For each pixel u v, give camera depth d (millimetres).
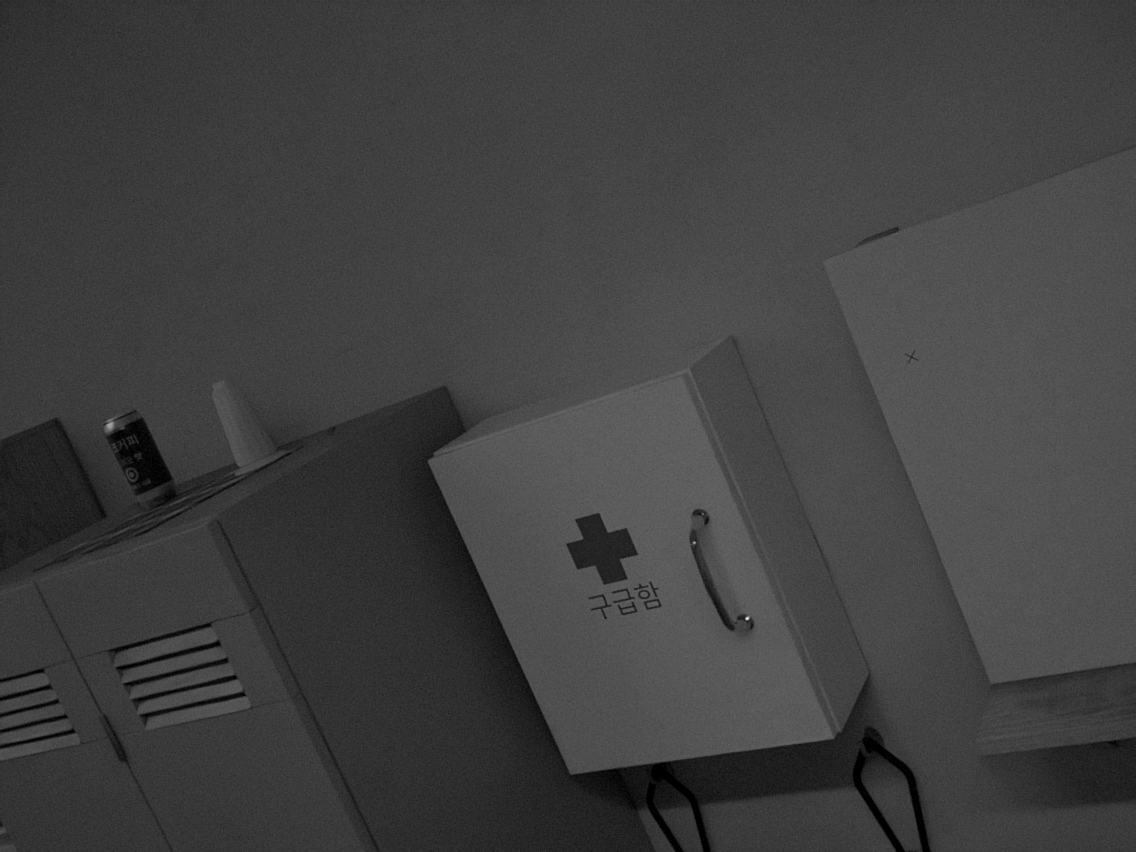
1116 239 1113
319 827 1272
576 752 1479
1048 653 1270
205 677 1277
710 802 1608
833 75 1237
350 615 1324
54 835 1504
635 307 1422
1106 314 1138
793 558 1346
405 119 1480
